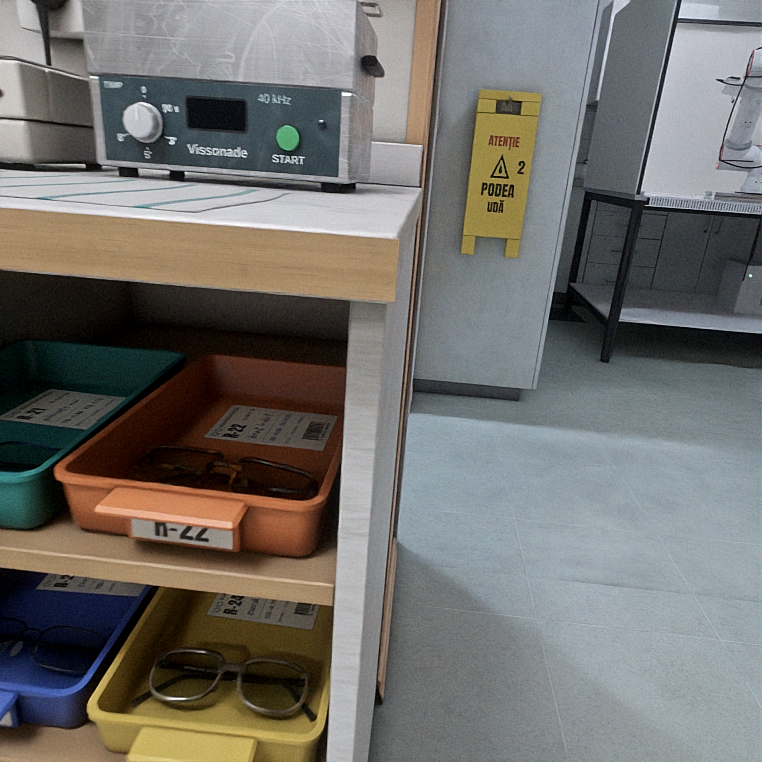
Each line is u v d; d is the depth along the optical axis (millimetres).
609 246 4281
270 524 358
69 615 560
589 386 2790
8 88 464
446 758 987
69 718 448
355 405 303
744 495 1902
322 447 506
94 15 460
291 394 594
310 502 350
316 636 556
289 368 587
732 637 1298
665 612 1359
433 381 2549
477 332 2454
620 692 1138
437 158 2230
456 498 1764
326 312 811
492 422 2313
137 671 493
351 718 381
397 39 698
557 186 2228
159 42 462
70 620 554
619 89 3286
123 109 482
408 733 1025
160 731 413
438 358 2509
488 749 1007
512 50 2084
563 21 2039
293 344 791
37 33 730
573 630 1285
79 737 450
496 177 2171
